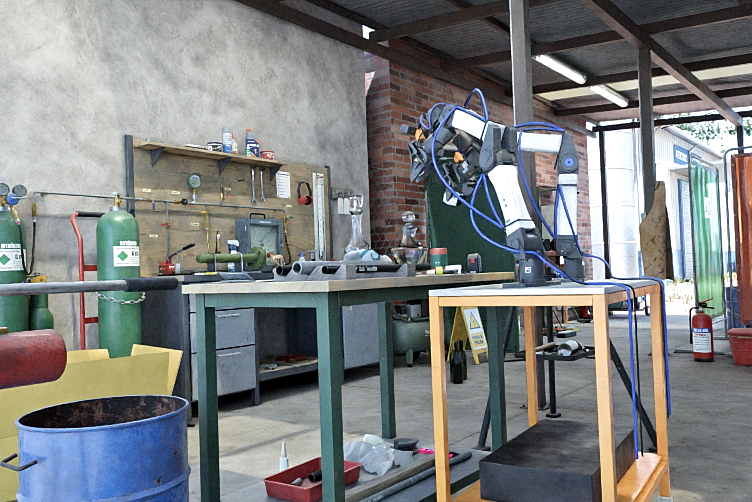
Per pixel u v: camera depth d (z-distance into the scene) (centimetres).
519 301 159.6
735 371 492.4
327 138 579.0
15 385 118.5
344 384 494.5
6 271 342.6
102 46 416.0
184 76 463.5
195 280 390.3
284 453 203.9
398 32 610.6
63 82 395.3
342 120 596.1
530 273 172.4
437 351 171.1
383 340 251.7
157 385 294.2
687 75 710.4
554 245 316.8
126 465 146.6
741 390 420.5
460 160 224.8
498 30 642.0
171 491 155.2
